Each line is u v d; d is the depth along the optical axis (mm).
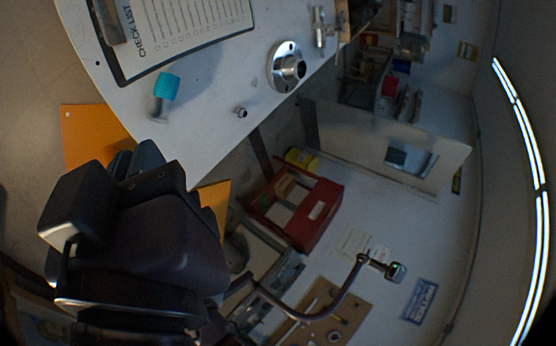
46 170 614
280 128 2304
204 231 79
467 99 2750
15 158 430
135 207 65
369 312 1197
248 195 2223
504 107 1262
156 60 277
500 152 1228
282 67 505
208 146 428
